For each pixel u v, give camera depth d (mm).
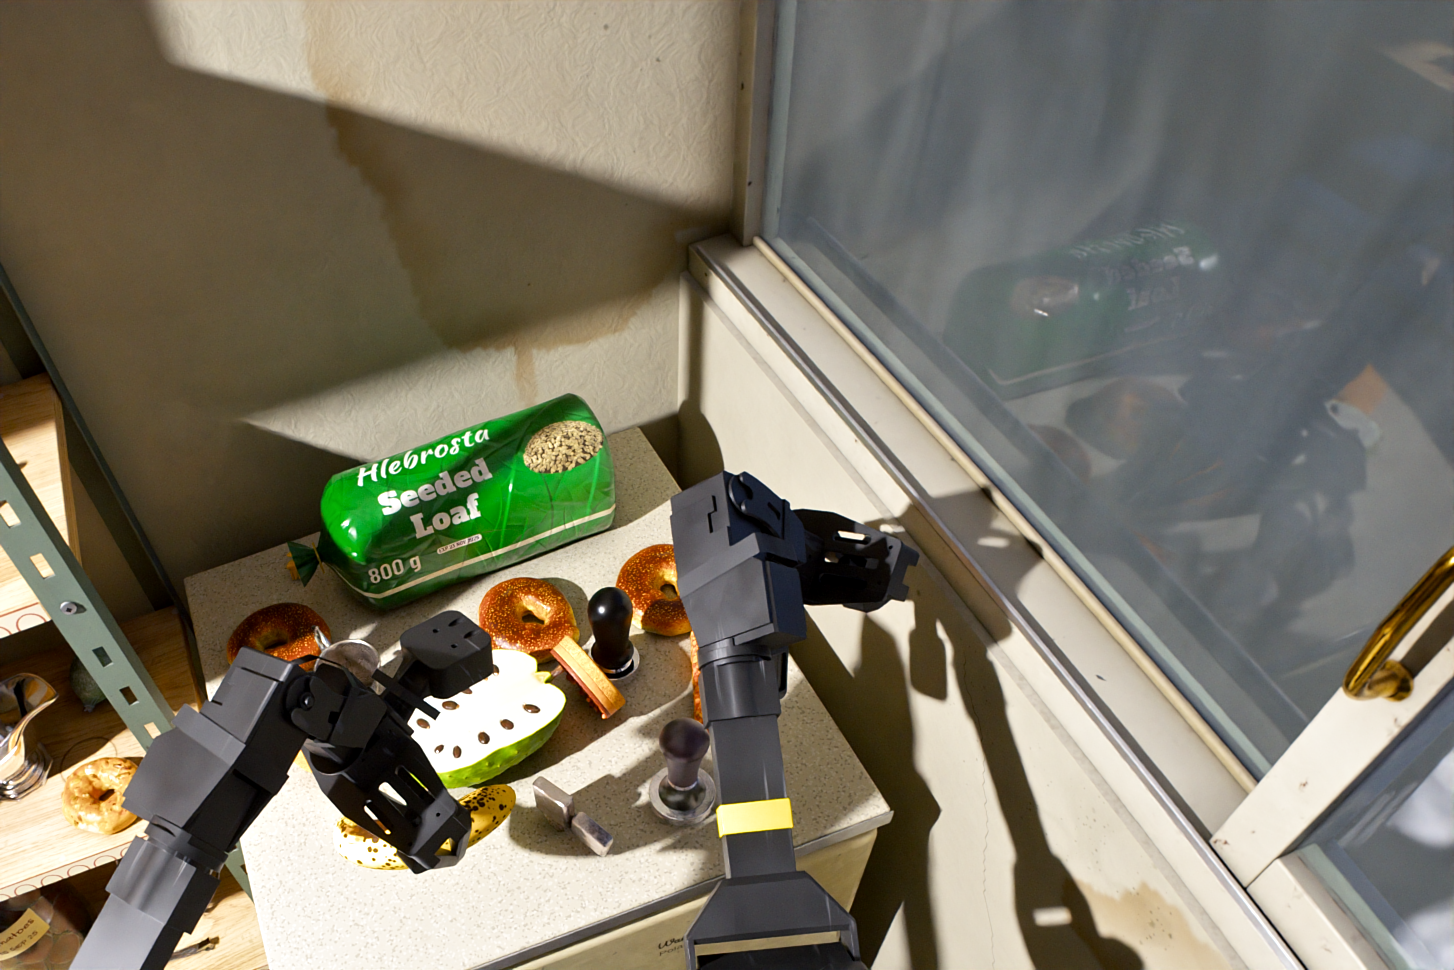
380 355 1026
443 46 817
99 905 1368
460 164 900
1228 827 601
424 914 872
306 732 577
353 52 800
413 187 903
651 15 847
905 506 818
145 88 772
